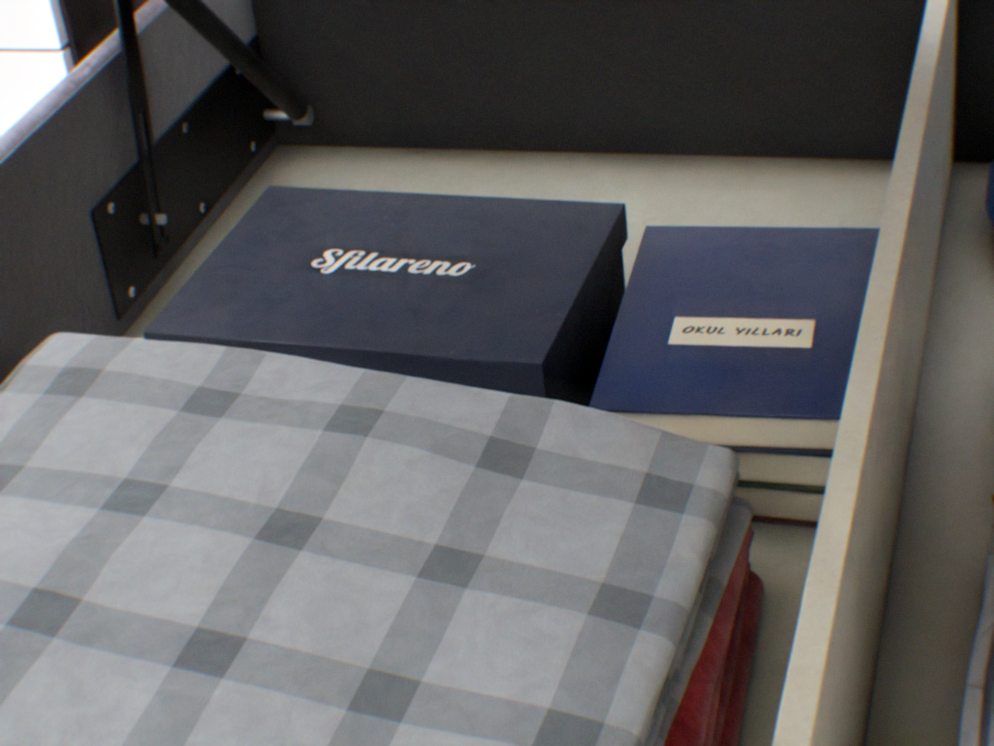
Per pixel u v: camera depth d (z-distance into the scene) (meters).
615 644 1.071
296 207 1.655
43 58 1.772
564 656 1.063
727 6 1.844
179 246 1.845
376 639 1.078
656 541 1.150
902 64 1.828
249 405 1.264
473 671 1.057
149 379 1.294
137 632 1.087
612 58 1.908
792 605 1.322
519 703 1.035
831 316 1.447
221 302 1.523
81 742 1.021
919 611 1.302
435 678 1.054
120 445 1.227
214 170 1.913
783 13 1.832
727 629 1.188
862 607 1.120
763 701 1.243
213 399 1.272
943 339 1.595
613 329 1.466
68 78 1.660
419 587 1.111
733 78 1.884
